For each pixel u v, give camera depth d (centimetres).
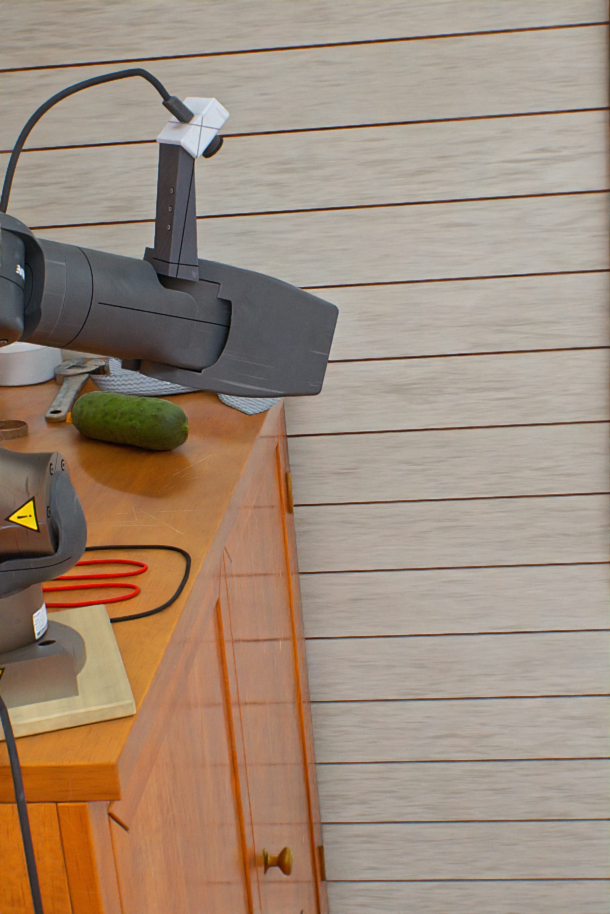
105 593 99.6
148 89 156.5
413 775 180.3
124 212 161.1
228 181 158.8
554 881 183.2
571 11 149.6
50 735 80.7
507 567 170.3
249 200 159.2
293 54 153.7
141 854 91.5
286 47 153.9
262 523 148.3
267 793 143.6
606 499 166.2
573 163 154.5
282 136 156.6
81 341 87.8
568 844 181.3
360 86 154.1
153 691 86.5
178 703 104.4
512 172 155.4
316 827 178.6
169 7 153.5
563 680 174.1
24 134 87.0
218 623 121.0
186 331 90.5
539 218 156.7
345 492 169.1
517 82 152.4
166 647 90.7
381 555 171.2
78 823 78.7
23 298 85.3
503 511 167.9
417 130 155.0
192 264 89.2
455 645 174.0
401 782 180.8
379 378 164.3
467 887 184.8
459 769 179.4
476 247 158.4
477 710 176.5
